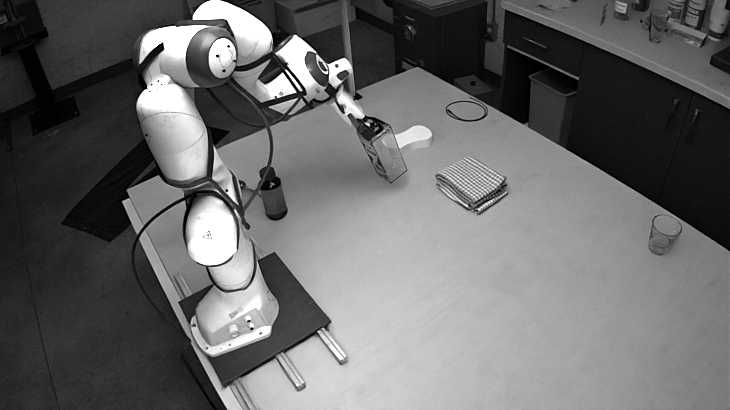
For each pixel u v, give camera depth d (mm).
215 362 1159
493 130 1850
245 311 1164
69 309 2202
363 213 1557
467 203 1517
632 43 1928
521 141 1791
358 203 1592
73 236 2581
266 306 1207
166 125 847
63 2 3472
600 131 2197
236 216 1003
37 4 3350
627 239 1411
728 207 1795
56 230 2625
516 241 1434
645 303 1240
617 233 1431
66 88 3830
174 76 852
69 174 3019
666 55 1846
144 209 1629
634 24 2076
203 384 1907
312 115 1993
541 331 1206
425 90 2090
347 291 1336
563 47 2163
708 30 2043
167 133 854
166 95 837
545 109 2566
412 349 1194
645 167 2070
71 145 3278
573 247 1403
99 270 2385
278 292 1311
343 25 1861
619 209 1505
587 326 1205
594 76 2094
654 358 1119
